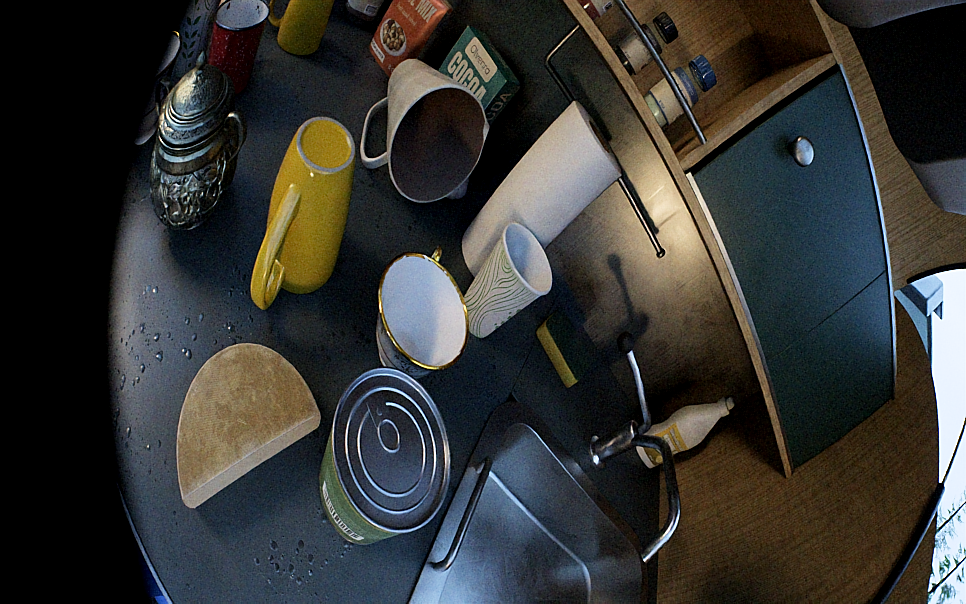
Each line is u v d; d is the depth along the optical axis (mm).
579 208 371
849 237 268
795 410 392
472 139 364
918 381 297
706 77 284
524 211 358
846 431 386
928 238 309
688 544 518
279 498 127
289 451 147
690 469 638
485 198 507
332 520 151
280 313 166
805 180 260
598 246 562
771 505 441
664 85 301
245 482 104
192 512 52
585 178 334
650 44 239
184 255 71
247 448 101
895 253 384
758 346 359
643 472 627
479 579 351
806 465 429
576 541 496
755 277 326
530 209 356
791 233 291
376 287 270
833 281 298
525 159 349
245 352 116
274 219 124
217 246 108
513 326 450
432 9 320
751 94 308
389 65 357
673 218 511
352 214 262
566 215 370
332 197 161
